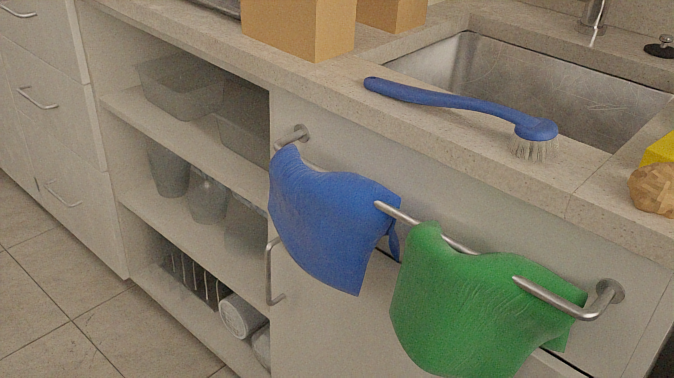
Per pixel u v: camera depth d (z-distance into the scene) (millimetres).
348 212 698
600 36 928
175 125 1167
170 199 1389
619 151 620
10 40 1414
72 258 1748
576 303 579
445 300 625
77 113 1306
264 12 801
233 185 1013
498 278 590
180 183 1446
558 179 567
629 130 892
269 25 804
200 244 1260
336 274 767
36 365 1427
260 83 843
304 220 750
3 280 1659
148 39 1283
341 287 781
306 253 782
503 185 595
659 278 548
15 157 1775
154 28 932
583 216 548
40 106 1342
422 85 734
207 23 880
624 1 945
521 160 593
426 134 638
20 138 1665
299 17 759
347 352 934
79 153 1395
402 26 889
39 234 1833
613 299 585
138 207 1357
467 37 1008
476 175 614
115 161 1351
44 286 1647
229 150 1098
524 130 578
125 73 1276
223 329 1399
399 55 888
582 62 899
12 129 1683
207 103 1254
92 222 1527
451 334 633
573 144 627
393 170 729
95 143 1305
